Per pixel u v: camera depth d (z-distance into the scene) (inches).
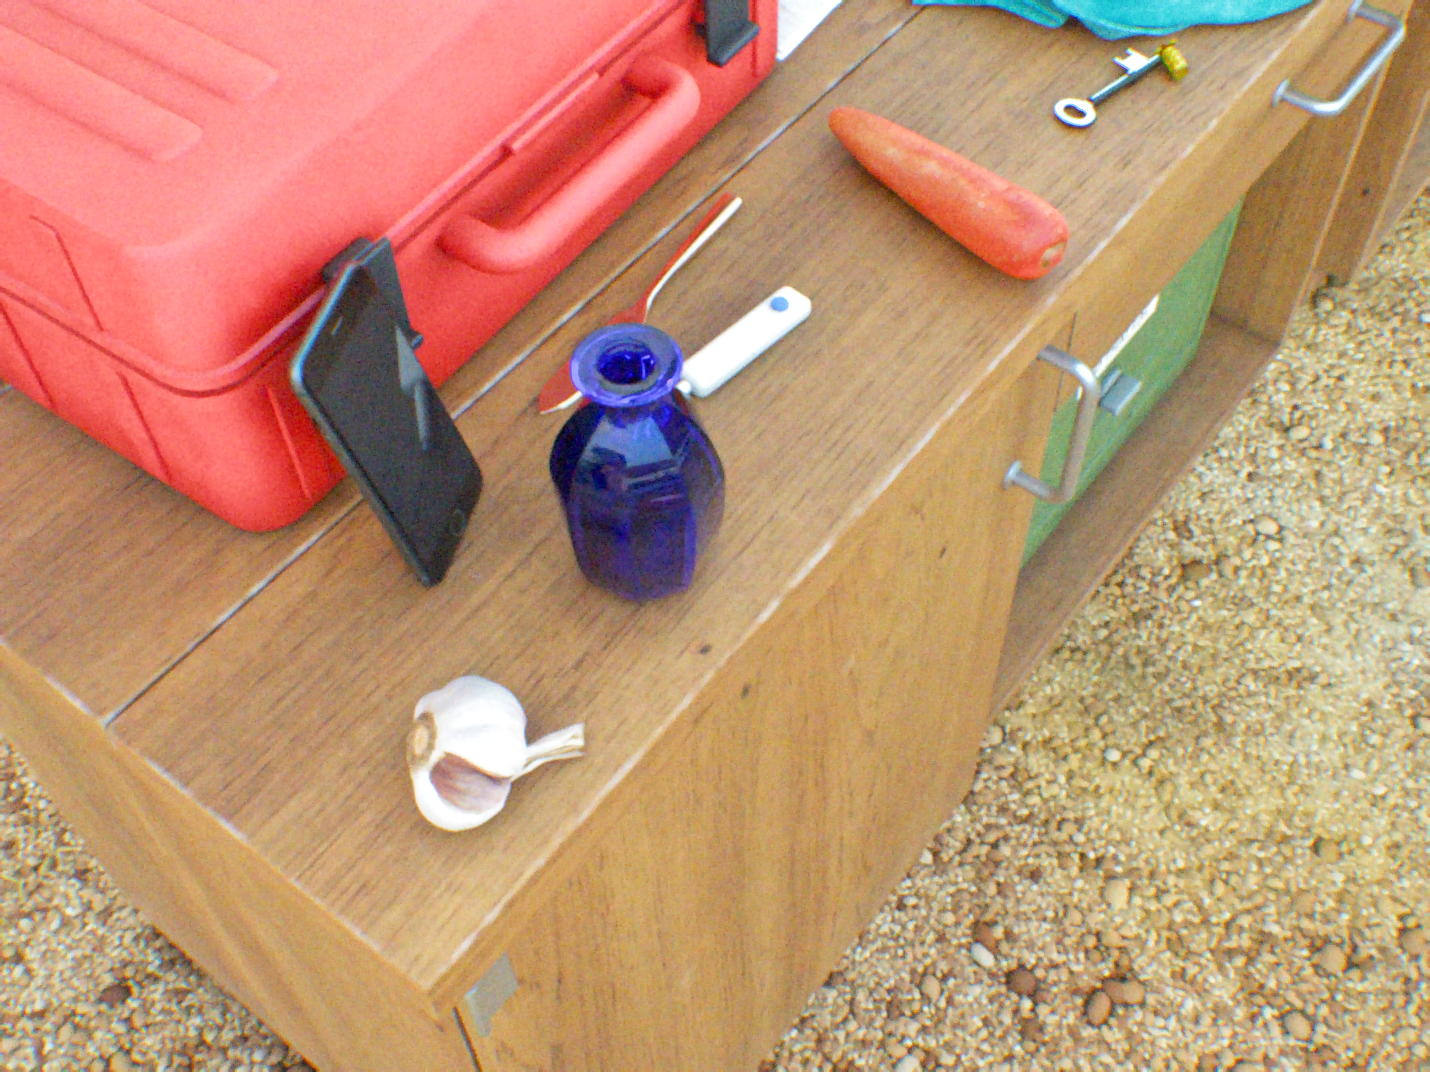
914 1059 53.53
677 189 33.92
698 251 32.59
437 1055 34.79
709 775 33.08
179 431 26.84
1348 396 70.42
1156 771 59.72
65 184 24.00
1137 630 63.41
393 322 26.23
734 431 29.93
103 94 25.03
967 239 31.76
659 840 32.57
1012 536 43.60
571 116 29.76
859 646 37.14
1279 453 68.59
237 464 26.96
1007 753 60.28
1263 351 67.74
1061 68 36.06
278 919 36.42
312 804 25.50
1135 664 62.49
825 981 55.18
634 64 30.66
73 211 23.72
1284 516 66.60
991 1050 53.66
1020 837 58.23
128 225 23.44
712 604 27.63
